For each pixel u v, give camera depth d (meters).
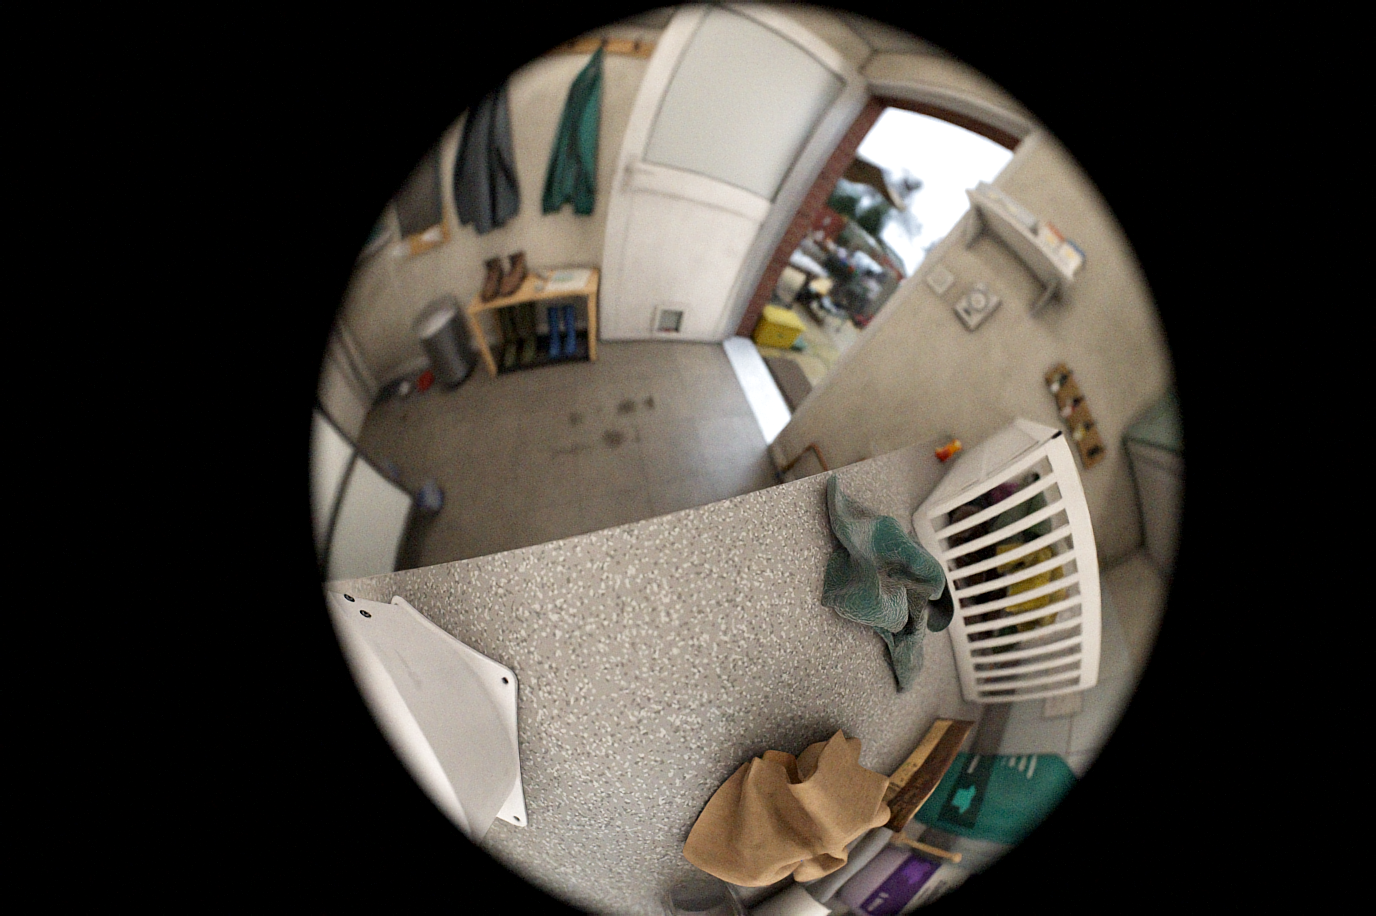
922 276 0.554
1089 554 0.075
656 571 0.147
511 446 0.817
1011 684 0.135
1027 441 0.178
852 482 0.272
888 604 0.154
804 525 0.215
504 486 0.742
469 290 0.537
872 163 1.344
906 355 0.701
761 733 0.119
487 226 0.329
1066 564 0.209
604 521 0.920
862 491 0.274
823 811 0.055
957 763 0.110
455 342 0.568
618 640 0.117
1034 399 0.353
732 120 0.426
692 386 1.454
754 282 1.423
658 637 0.129
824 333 2.857
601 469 1.004
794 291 3.260
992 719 0.176
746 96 0.313
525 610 0.096
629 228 0.782
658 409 1.276
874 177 1.711
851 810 0.056
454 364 0.620
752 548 0.184
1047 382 0.304
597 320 1.252
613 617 0.122
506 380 0.900
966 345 0.507
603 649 0.110
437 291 0.368
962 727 0.124
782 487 0.223
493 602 0.086
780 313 1.897
